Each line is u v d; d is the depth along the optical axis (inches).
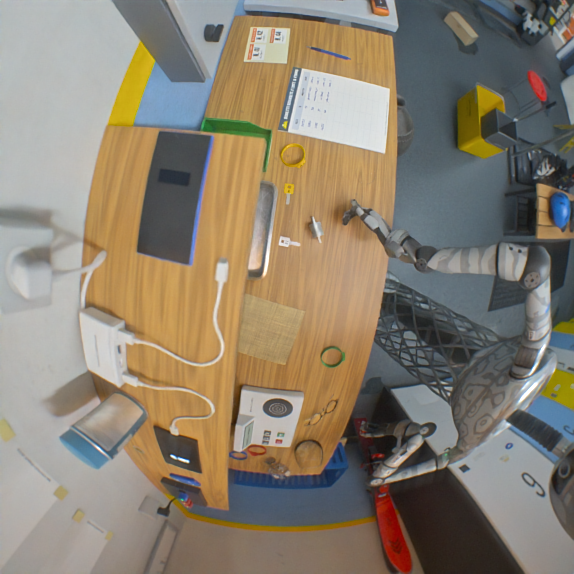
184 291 9.67
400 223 59.35
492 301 54.59
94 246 9.93
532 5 47.36
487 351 15.56
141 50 12.56
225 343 9.29
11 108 4.74
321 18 47.07
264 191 24.22
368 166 24.68
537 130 64.61
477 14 72.14
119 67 11.04
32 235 5.53
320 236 23.55
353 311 22.28
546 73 71.01
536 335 7.74
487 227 58.82
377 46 27.26
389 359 53.11
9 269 4.06
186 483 5.79
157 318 9.43
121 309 9.44
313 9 30.16
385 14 29.56
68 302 8.48
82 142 9.53
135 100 13.36
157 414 8.33
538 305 8.18
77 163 9.38
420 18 71.25
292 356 21.49
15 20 2.89
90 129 9.95
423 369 51.99
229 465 17.63
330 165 24.69
